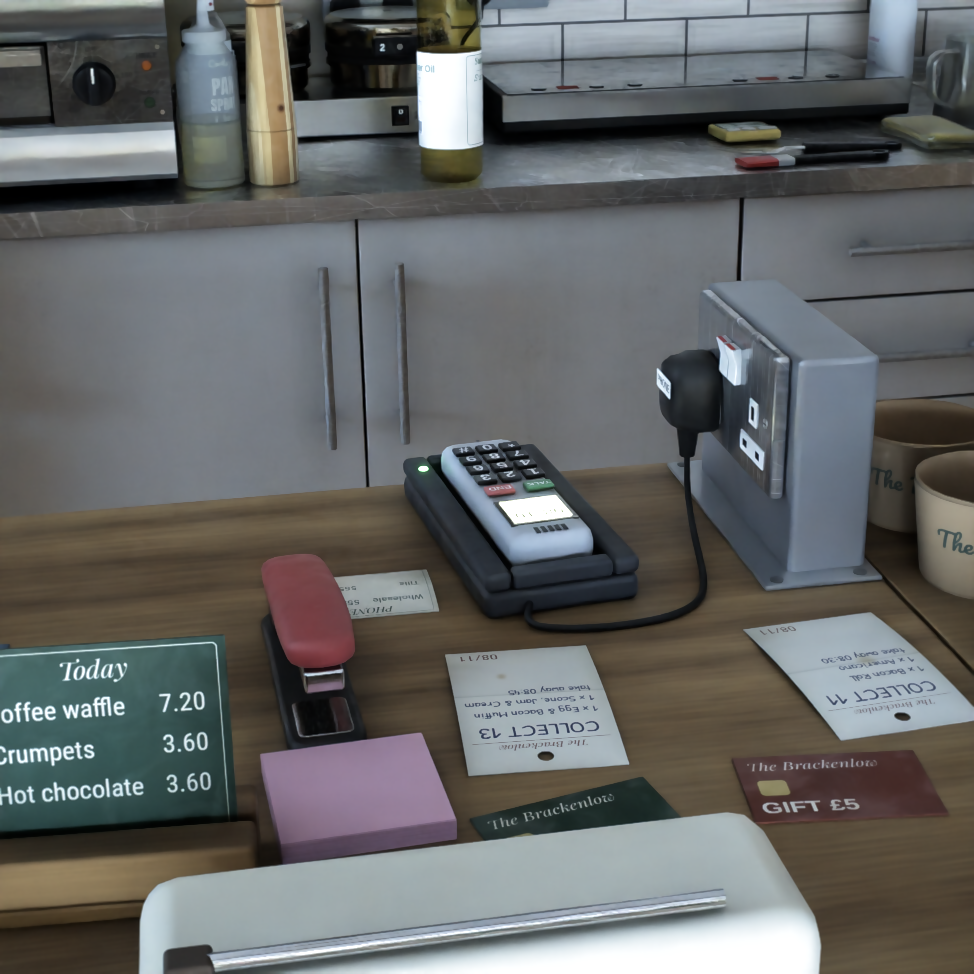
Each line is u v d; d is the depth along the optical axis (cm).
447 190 204.8
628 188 208.8
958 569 93.3
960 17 276.3
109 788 68.6
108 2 193.8
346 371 212.9
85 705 67.5
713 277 217.3
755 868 51.4
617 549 94.1
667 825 53.7
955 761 78.0
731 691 84.4
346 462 217.4
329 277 208.1
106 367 207.1
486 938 48.1
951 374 228.7
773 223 216.1
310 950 47.2
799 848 71.7
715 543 101.3
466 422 218.4
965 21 276.7
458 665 87.0
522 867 51.6
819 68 251.3
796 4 270.5
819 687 84.0
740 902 49.8
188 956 46.8
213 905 50.1
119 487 213.0
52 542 102.9
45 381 206.3
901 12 252.7
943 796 75.3
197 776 68.9
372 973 47.3
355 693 84.8
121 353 206.8
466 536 96.1
